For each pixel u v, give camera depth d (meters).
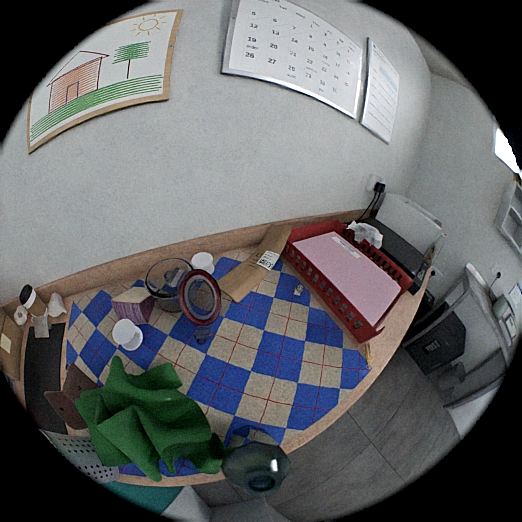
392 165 0.638
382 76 0.221
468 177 0.404
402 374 0.789
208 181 0.329
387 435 0.405
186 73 0.150
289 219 0.527
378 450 0.324
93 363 0.169
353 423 0.582
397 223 0.624
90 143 0.145
